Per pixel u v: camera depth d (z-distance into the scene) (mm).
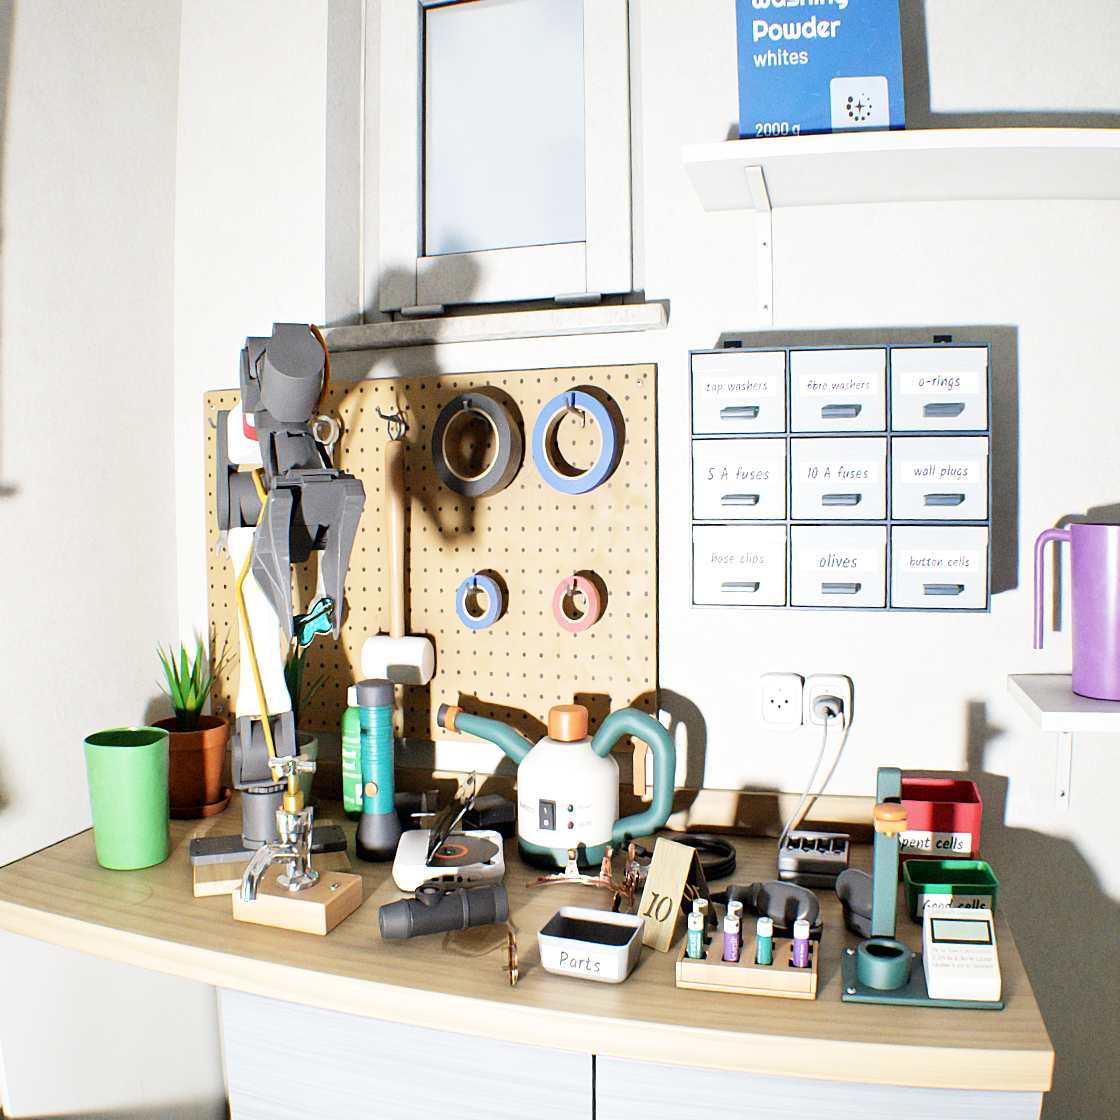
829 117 1100
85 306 1338
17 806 1217
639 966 941
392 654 1364
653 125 1303
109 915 1037
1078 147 964
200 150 1513
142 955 991
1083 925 1193
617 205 1424
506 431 1291
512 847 1280
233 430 1177
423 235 1541
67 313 1303
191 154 1518
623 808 1351
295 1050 955
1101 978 1188
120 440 1423
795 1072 797
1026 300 1177
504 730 1278
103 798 1164
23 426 1229
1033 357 1179
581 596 1346
